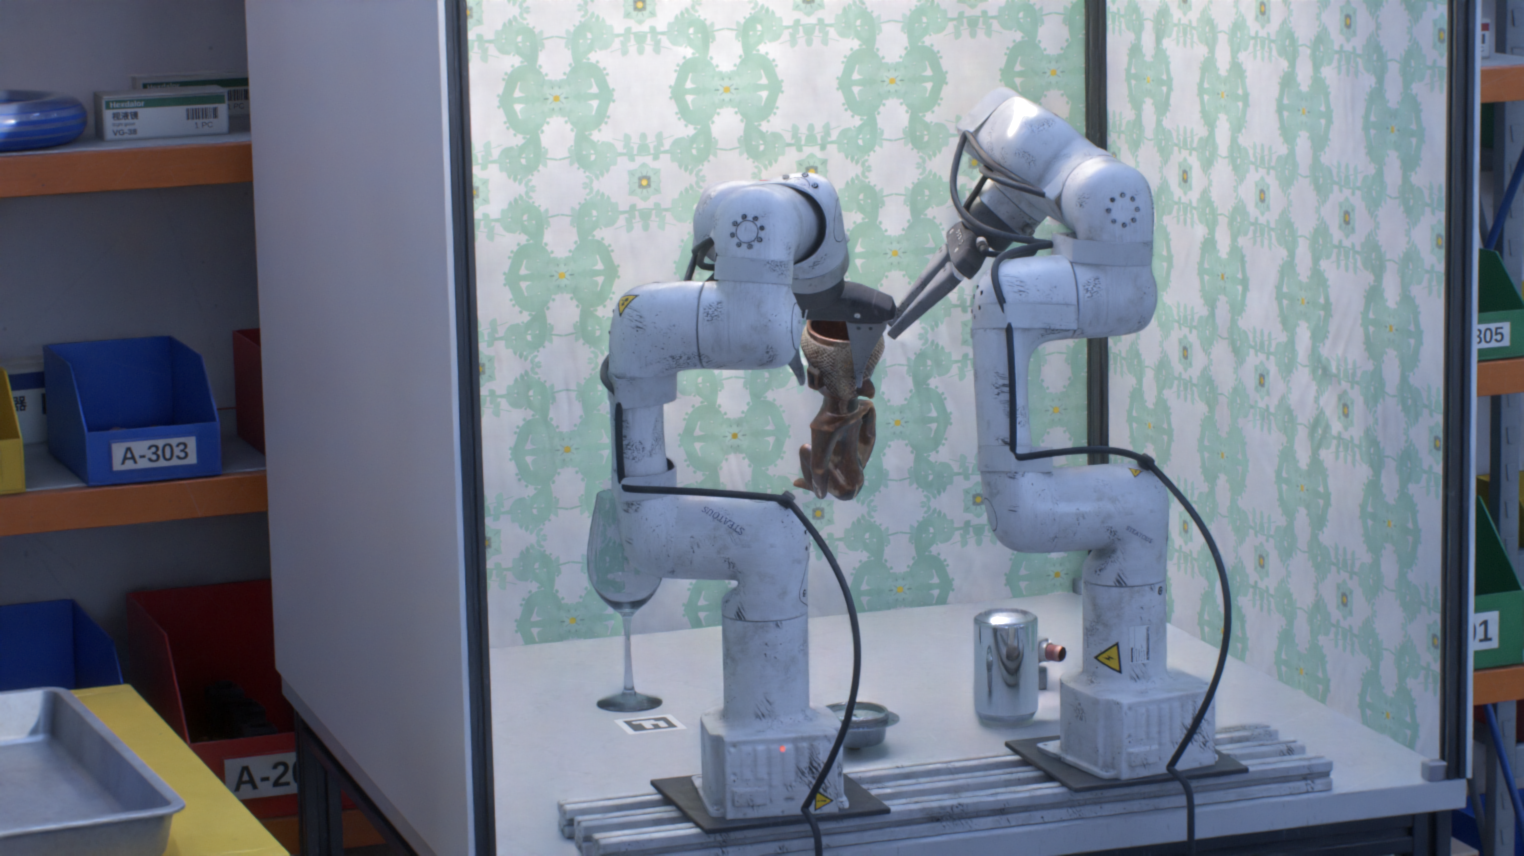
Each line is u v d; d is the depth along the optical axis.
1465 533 3.702
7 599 4.731
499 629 4.355
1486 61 4.880
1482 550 5.045
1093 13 4.435
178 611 4.674
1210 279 4.224
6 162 4.168
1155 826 3.651
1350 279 3.902
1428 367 3.757
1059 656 4.113
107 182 4.211
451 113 3.324
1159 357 4.372
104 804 3.181
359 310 3.708
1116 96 4.432
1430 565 3.785
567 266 4.310
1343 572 3.968
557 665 4.272
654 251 4.338
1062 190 3.683
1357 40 3.847
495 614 4.351
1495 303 4.963
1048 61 4.448
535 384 4.321
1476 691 4.953
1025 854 3.613
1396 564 3.854
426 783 3.585
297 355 4.021
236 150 4.257
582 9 4.266
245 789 4.386
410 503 3.558
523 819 3.678
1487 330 4.878
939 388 4.474
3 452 4.227
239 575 4.832
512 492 4.333
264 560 4.840
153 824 3.015
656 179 4.325
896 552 4.491
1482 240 5.142
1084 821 3.632
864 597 4.488
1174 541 4.372
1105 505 3.636
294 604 4.144
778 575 3.538
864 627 4.418
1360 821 3.731
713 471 4.404
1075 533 3.636
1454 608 3.712
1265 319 4.099
